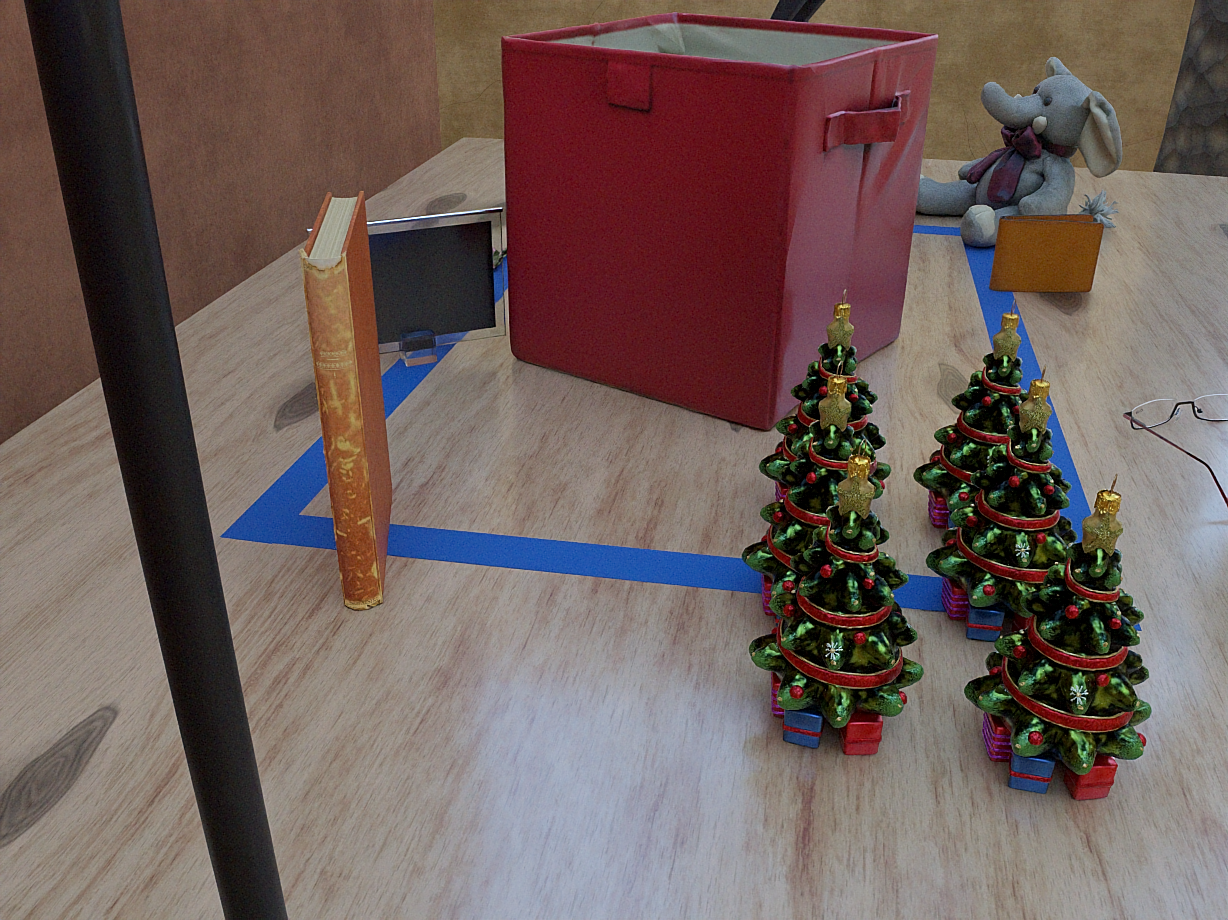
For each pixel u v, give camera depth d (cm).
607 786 55.3
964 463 73.0
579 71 87.7
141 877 49.8
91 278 23.8
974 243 136.2
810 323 91.1
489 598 69.8
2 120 114.8
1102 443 89.5
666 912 48.5
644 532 76.9
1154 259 134.3
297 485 82.6
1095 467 85.8
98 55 21.9
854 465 52.5
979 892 49.4
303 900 48.8
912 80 94.3
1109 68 428.7
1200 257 135.3
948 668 63.7
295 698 61.1
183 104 148.4
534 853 51.4
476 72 473.0
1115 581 50.6
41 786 54.8
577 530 77.1
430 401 96.0
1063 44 427.8
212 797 30.6
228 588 70.6
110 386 25.1
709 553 74.6
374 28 209.3
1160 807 53.9
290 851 51.3
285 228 181.3
